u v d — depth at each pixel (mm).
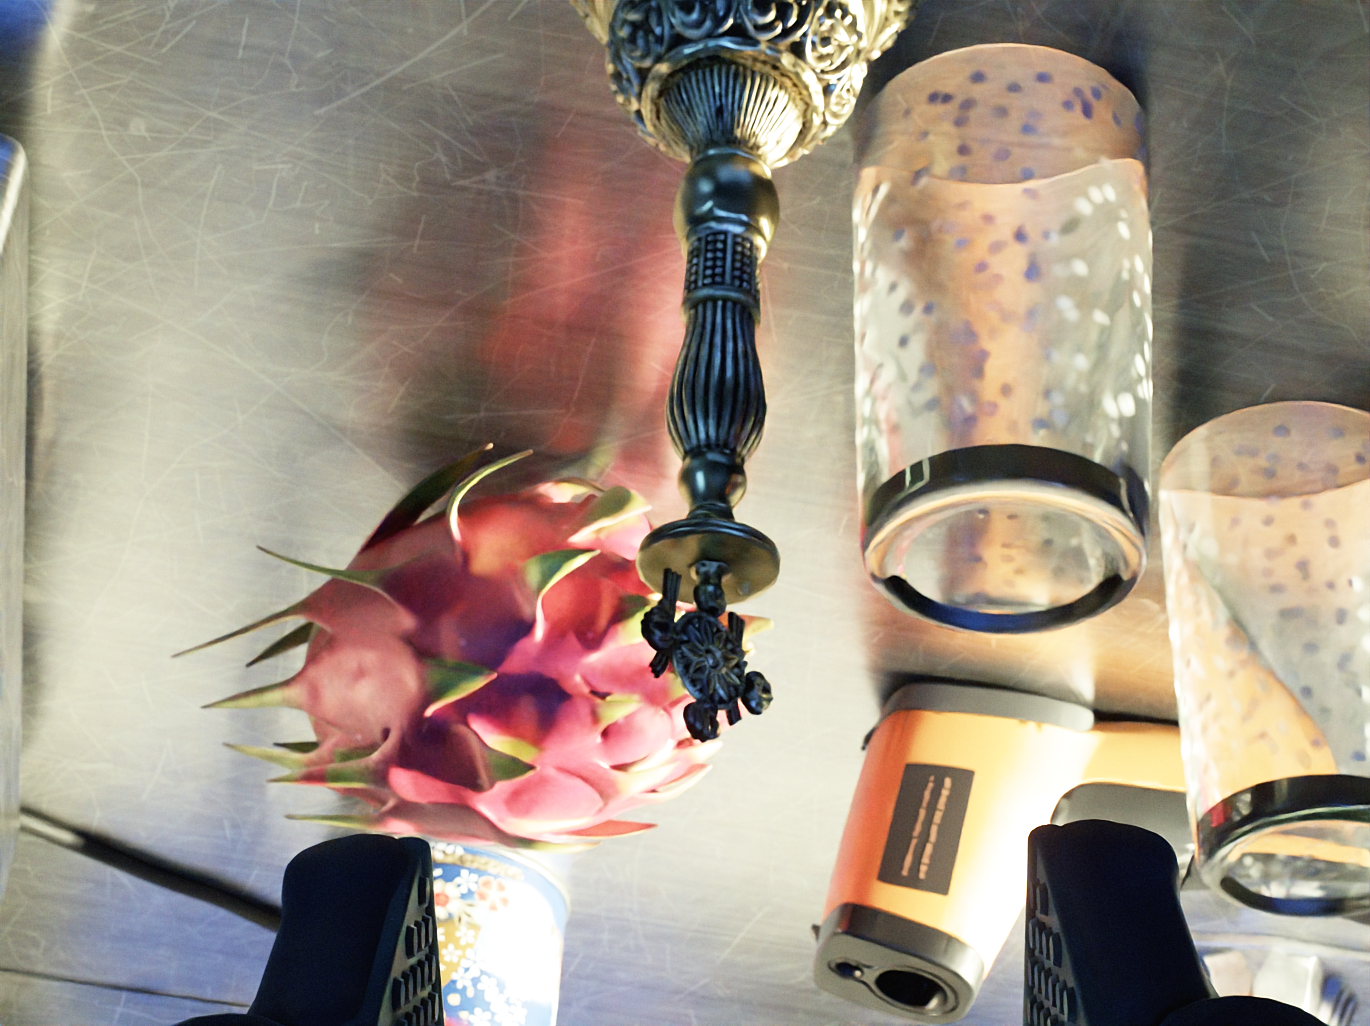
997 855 682
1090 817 697
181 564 692
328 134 554
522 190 565
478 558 604
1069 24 515
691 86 462
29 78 547
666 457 639
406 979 230
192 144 560
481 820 609
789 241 572
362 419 635
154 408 637
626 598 595
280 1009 220
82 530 682
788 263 578
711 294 439
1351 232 558
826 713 732
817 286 584
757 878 814
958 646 699
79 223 583
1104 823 242
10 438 588
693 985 879
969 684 714
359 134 554
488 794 604
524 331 604
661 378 614
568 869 817
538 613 591
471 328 604
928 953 663
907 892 672
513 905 801
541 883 815
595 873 818
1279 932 820
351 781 607
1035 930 239
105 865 836
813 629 697
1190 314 583
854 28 469
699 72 461
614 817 788
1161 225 560
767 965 863
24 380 595
